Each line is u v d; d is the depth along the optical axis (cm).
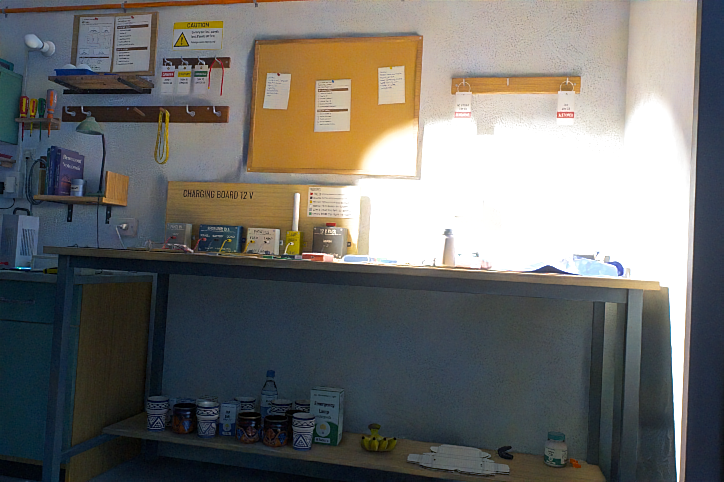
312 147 249.9
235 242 247.4
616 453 210.8
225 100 260.7
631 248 202.3
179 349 259.9
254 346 252.5
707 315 135.1
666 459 149.2
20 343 222.7
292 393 247.9
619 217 223.6
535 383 227.3
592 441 214.7
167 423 231.2
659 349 160.7
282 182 253.2
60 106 278.7
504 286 167.3
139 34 269.9
